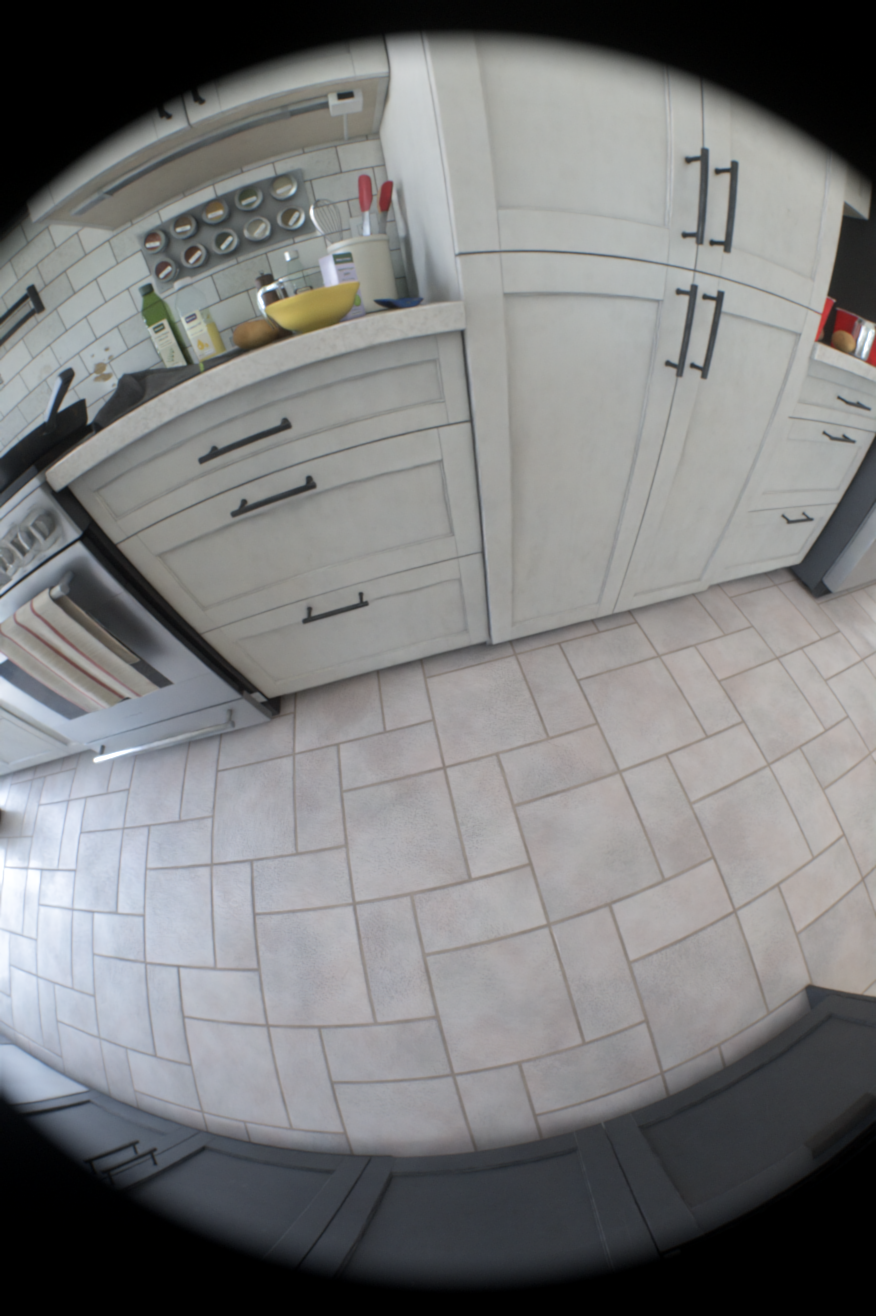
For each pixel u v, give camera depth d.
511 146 0.174
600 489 0.666
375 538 0.670
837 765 0.747
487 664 1.107
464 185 0.216
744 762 0.820
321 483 0.541
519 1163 0.282
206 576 0.620
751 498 0.741
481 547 0.743
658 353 0.433
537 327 0.395
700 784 0.811
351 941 0.696
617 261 0.309
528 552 0.771
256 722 0.975
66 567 0.419
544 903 0.714
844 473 0.727
